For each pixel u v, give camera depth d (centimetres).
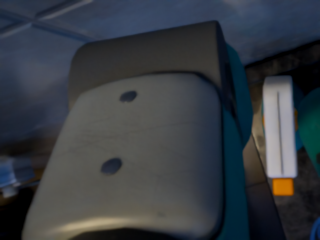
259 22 27.7
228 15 23.4
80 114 5.4
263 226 140.3
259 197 141.0
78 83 6.2
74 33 18.1
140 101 5.2
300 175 55.4
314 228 53.7
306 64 45.7
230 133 5.6
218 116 5.3
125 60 6.2
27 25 15.6
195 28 6.4
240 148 5.9
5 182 110.5
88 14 16.4
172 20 20.9
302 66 45.8
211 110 5.3
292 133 34.2
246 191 142.0
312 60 45.5
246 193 142.0
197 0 19.0
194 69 5.9
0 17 14.1
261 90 57.0
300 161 55.4
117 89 5.6
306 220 55.0
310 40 44.1
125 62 6.2
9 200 162.2
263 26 29.3
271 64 46.4
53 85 26.7
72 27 17.3
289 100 34.4
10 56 18.5
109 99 5.4
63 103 34.4
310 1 26.3
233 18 24.4
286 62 46.1
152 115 5.0
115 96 5.4
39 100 30.0
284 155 34.1
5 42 16.6
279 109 34.5
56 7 14.8
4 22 14.7
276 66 46.3
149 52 6.2
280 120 34.4
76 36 18.6
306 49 45.7
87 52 6.6
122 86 5.6
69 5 15.0
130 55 6.3
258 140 56.8
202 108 5.2
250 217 141.4
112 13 17.2
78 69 6.3
